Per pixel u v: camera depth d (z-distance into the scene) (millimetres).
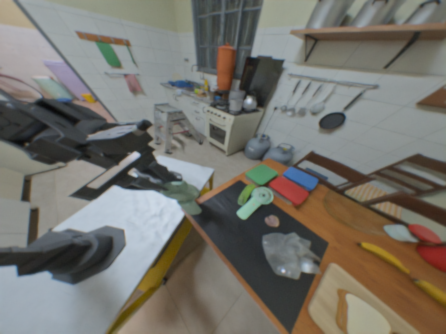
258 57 1185
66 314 323
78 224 487
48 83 2705
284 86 1246
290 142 1579
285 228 481
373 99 898
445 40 623
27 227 867
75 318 319
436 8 521
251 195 588
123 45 1564
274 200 580
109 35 1445
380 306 331
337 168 699
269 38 1101
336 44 865
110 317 326
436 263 417
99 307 337
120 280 380
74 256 357
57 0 1134
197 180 726
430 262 429
